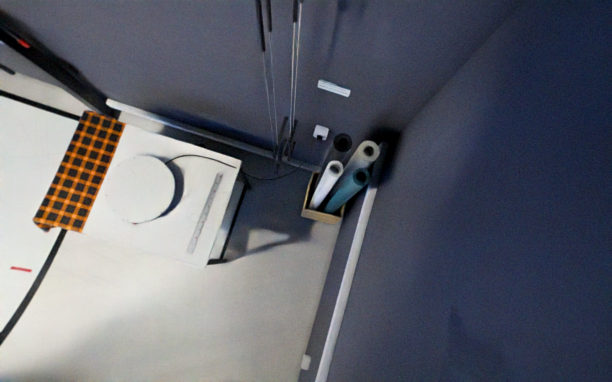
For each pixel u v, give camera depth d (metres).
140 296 2.726
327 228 2.906
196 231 2.038
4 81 2.891
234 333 2.736
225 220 2.619
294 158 2.805
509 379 0.540
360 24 1.112
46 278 2.702
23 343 2.638
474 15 0.960
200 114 2.455
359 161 1.629
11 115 2.854
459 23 0.997
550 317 0.499
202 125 2.698
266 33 1.307
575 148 0.553
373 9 1.037
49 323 2.661
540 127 0.648
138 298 2.723
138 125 2.915
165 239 2.023
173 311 2.728
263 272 2.817
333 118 1.847
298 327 2.777
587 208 0.497
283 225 2.883
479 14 0.954
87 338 2.661
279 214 2.893
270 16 0.918
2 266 2.697
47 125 2.861
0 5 1.903
